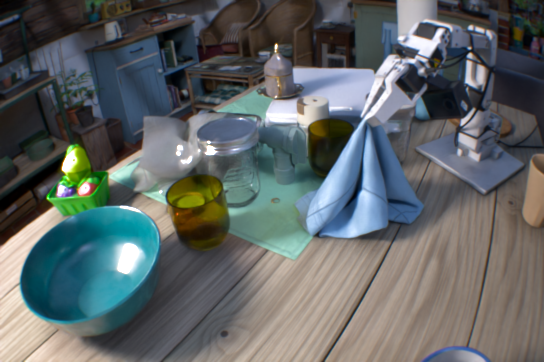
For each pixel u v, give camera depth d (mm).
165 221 537
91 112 2068
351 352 325
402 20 766
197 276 437
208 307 394
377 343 329
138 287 329
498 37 2118
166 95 2727
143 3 2493
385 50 1086
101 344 352
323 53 3267
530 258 374
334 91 765
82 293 411
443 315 341
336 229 473
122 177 665
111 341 356
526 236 410
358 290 392
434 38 373
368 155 425
